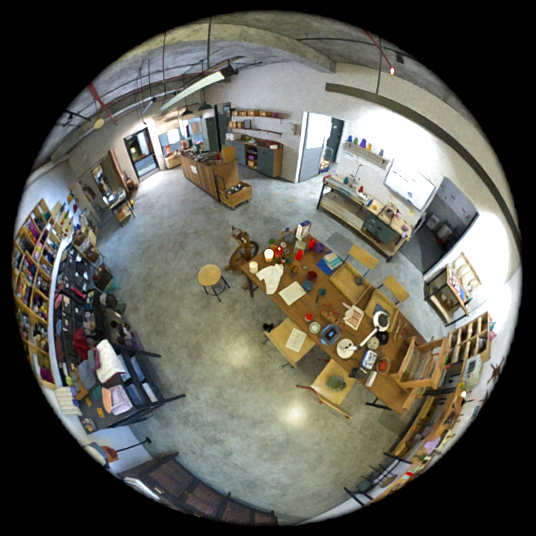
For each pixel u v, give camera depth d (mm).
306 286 1408
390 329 1172
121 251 2619
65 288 1021
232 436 1153
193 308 2068
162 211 3302
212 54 704
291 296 1420
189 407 1321
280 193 3617
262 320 2022
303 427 1240
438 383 1004
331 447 1003
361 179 2513
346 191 2420
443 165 965
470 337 888
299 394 1501
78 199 2119
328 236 2868
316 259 1649
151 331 1821
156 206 3453
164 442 891
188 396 1406
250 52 840
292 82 1754
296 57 747
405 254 2736
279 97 2264
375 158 1993
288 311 1345
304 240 1790
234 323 1987
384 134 1526
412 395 675
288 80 1748
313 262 1627
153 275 2326
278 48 519
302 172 3734
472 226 922
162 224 3028
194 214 3169
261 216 3112
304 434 1178
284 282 1496
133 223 3124
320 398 881
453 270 1612
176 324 1922
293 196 3563
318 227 2990
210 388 1506
